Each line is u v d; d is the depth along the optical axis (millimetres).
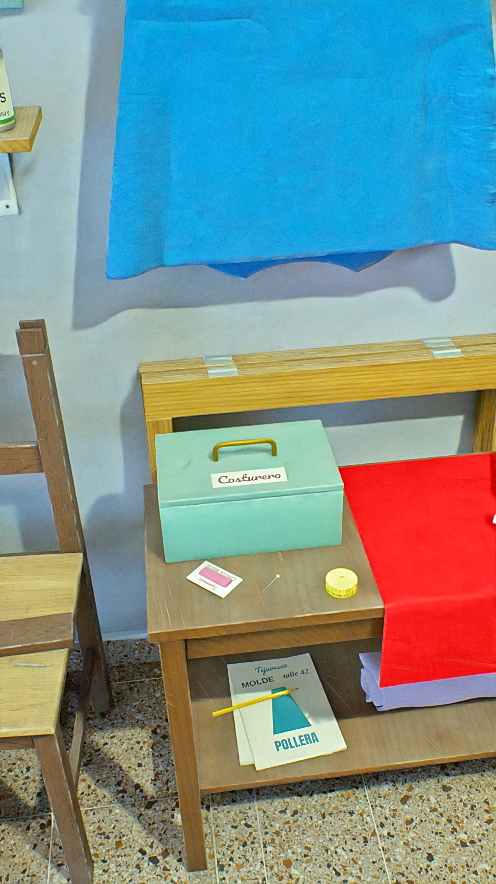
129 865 1541
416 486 1426
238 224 1290
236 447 1330
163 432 1505
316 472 1270
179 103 1190
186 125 1206
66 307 1451
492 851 1544
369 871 1520
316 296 1498
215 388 1476
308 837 1576
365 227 1317
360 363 1495
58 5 1201
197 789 1394
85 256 1406
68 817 1398
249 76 1176
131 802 1647
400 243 1333
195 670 1635
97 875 1528
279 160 1245
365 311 1526
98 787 1674
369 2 1143
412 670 1274
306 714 1526
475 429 1672
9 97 1137
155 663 1932
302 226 1304
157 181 1242
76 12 1208
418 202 1306
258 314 1503
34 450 1461
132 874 1527
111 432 1600
